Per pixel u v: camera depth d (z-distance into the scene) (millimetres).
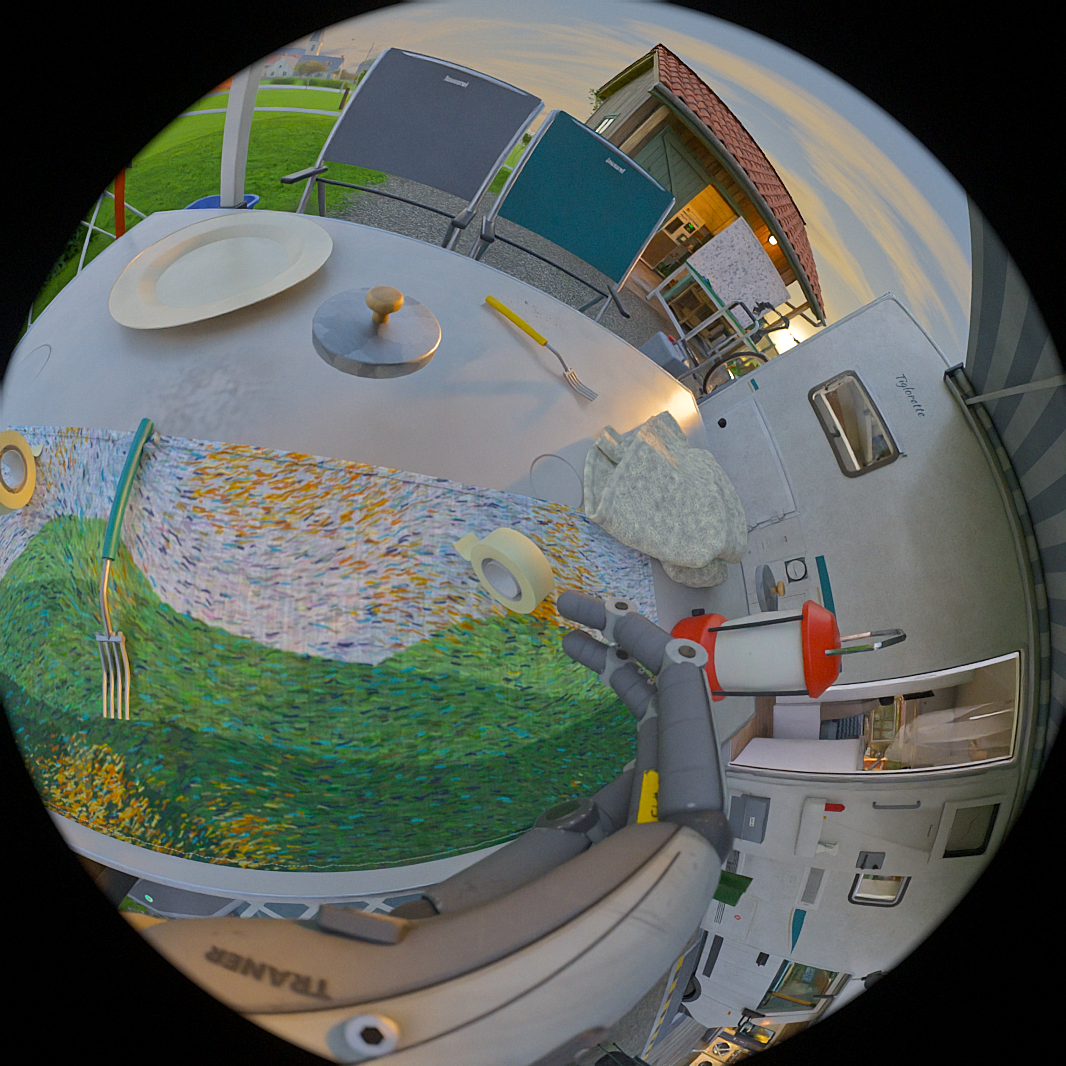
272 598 135
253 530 136
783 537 1459
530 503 253
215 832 64
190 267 102
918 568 755
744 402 1699
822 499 1264
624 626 115
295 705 125
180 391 111
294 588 144
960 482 542
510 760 183
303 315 178
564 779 198
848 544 1117
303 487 159
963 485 528
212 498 122
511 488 249
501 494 240
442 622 189
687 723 66
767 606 335
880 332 804
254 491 140
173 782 62
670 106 770
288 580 143
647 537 292
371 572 172
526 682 208
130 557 81
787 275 2808
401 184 1417
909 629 756
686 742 61
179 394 111
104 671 52
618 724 241
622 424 375
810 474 1329
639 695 104
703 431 560
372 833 119
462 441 235
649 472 309
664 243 4193
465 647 192
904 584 817
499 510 235
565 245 666
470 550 211
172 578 98
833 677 166
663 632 106
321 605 150
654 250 4399
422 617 182
